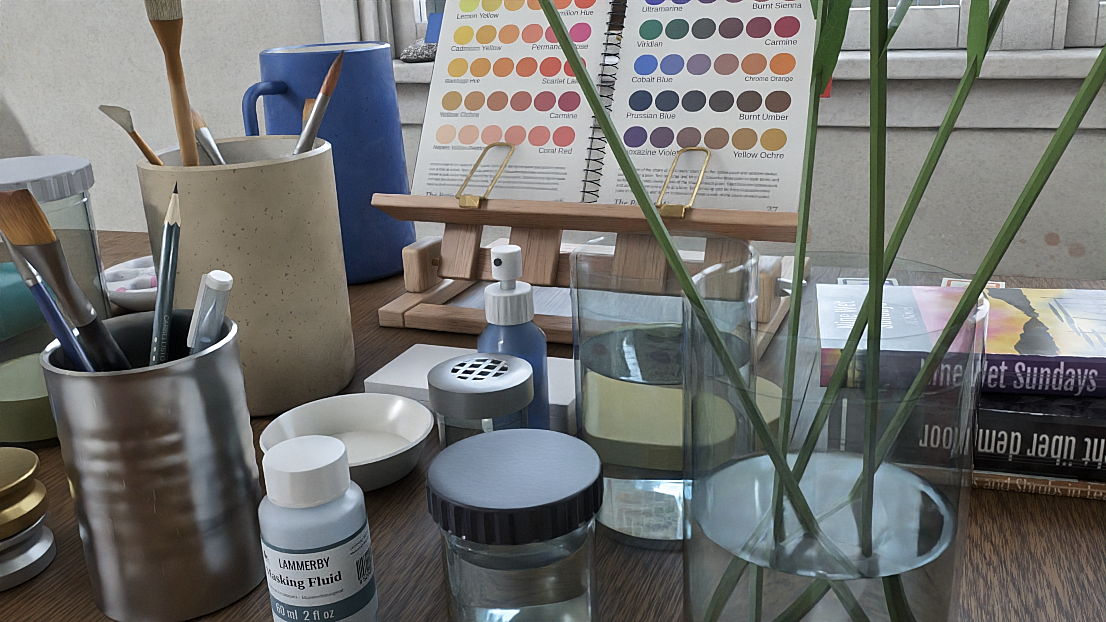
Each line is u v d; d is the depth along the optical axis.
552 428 0.554
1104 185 1.085
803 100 0.693
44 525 0.491
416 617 0.408
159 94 1.460
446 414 0.448
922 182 0.322
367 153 0.827
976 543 0.439
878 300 0.251
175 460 0.392
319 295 0.598
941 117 1.108
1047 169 0.240
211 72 1.419
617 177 0.731
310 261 0.588
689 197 0.708
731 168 0.701
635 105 0.737
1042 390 0.481
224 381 0.403
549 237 0.748
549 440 0.389
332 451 0.378
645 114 0.733
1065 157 1.090
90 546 0.408
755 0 0.721
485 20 0.802
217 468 0.405
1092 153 1.079
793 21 0.707
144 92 1.468
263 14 1.362
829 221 1.197
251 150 0.650
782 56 0.705
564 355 0.676
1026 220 1.123
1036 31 1.071
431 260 0.781
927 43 1.130
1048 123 1.074
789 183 0.684
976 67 0.317
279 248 0.572
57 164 0.572
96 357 0.376
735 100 0.711
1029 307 0.543
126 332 0.440
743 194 0.694
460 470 0.369
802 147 0.686
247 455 0.424
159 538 0.398
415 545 0.459
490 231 1.351
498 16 0.798
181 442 0.391
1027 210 0.249
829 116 1.147
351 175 0.824
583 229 0.733
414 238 0.892
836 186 1.181
